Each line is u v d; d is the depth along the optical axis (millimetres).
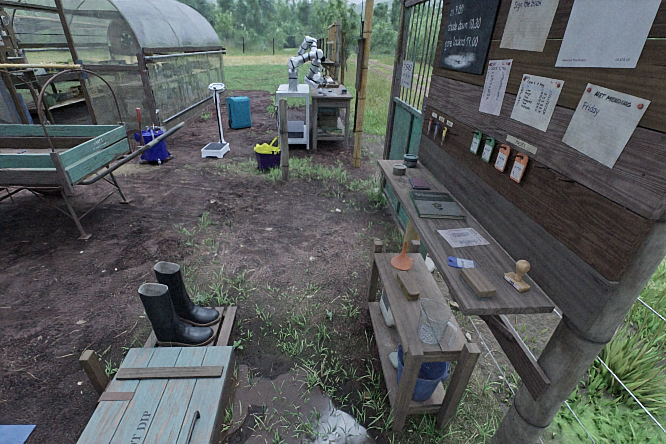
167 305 1497
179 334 1588
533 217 824
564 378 778
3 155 2077
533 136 823
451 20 1272
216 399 1301
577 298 686
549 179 768
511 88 911
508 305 742
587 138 659
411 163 1557
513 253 905
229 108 5697
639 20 548
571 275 702
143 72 4433
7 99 4649
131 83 5091
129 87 4903
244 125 5882
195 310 1736
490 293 746
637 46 553
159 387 1336
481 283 761
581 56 671
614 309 655
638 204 556
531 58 827
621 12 581
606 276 618
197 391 1328
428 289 1463
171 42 38686
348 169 4152
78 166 2279
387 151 3189
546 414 851
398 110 2878
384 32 45154
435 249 940
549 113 765
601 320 677
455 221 1097
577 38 681
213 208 3063
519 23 871
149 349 1499
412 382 1169
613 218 603
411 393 1204
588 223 659
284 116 3383
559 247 737
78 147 2278
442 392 1397
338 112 6023
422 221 1089
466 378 1178
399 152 2851
